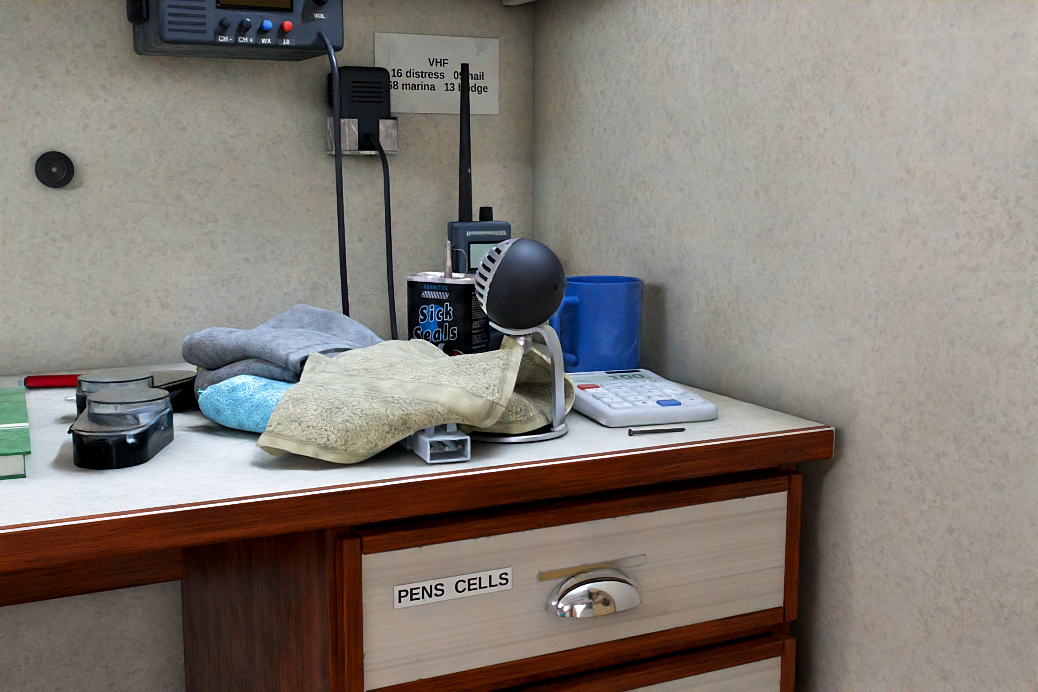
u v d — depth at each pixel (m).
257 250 1.290
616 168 1.258
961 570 0.874
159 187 1.236
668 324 1.191
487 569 0.862
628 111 1.230
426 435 0.848
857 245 0.948
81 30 1.182
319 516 0.775
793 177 1.010
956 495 0.874
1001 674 0.848
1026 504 0.819
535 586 0.882
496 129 1.397
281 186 1.293
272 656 0.967
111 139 1.209
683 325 1.168
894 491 0.929
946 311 0.871
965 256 0.852
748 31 1.050
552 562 0.886
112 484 0.788
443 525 0.839
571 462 0.856
